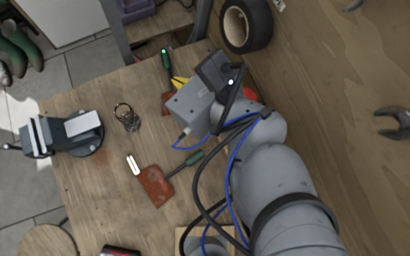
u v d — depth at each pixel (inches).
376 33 9.02
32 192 59.18
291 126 18.36
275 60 17.16
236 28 18.09
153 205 25.25
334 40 11.10
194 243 22.61
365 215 13.23
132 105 27.95
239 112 12.34
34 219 57.47
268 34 15.24
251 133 11.50
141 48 46.37
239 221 24.75
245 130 11.77
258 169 9.01
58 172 26.08
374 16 8.86
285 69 16.36
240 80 9.48
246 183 9.39
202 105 14.26
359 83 10.61
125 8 27.12
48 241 34.84
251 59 20.79
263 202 7.97
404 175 10.12
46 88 66.32
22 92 66.11
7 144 20.52
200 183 25.80
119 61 68.12
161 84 28.56
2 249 55.54
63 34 62.85
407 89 8.73
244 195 9.39
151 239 24.36
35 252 34.40
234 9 16.55
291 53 14.96
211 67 10.79
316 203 6.92
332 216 7.00
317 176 16.91
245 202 9.18
